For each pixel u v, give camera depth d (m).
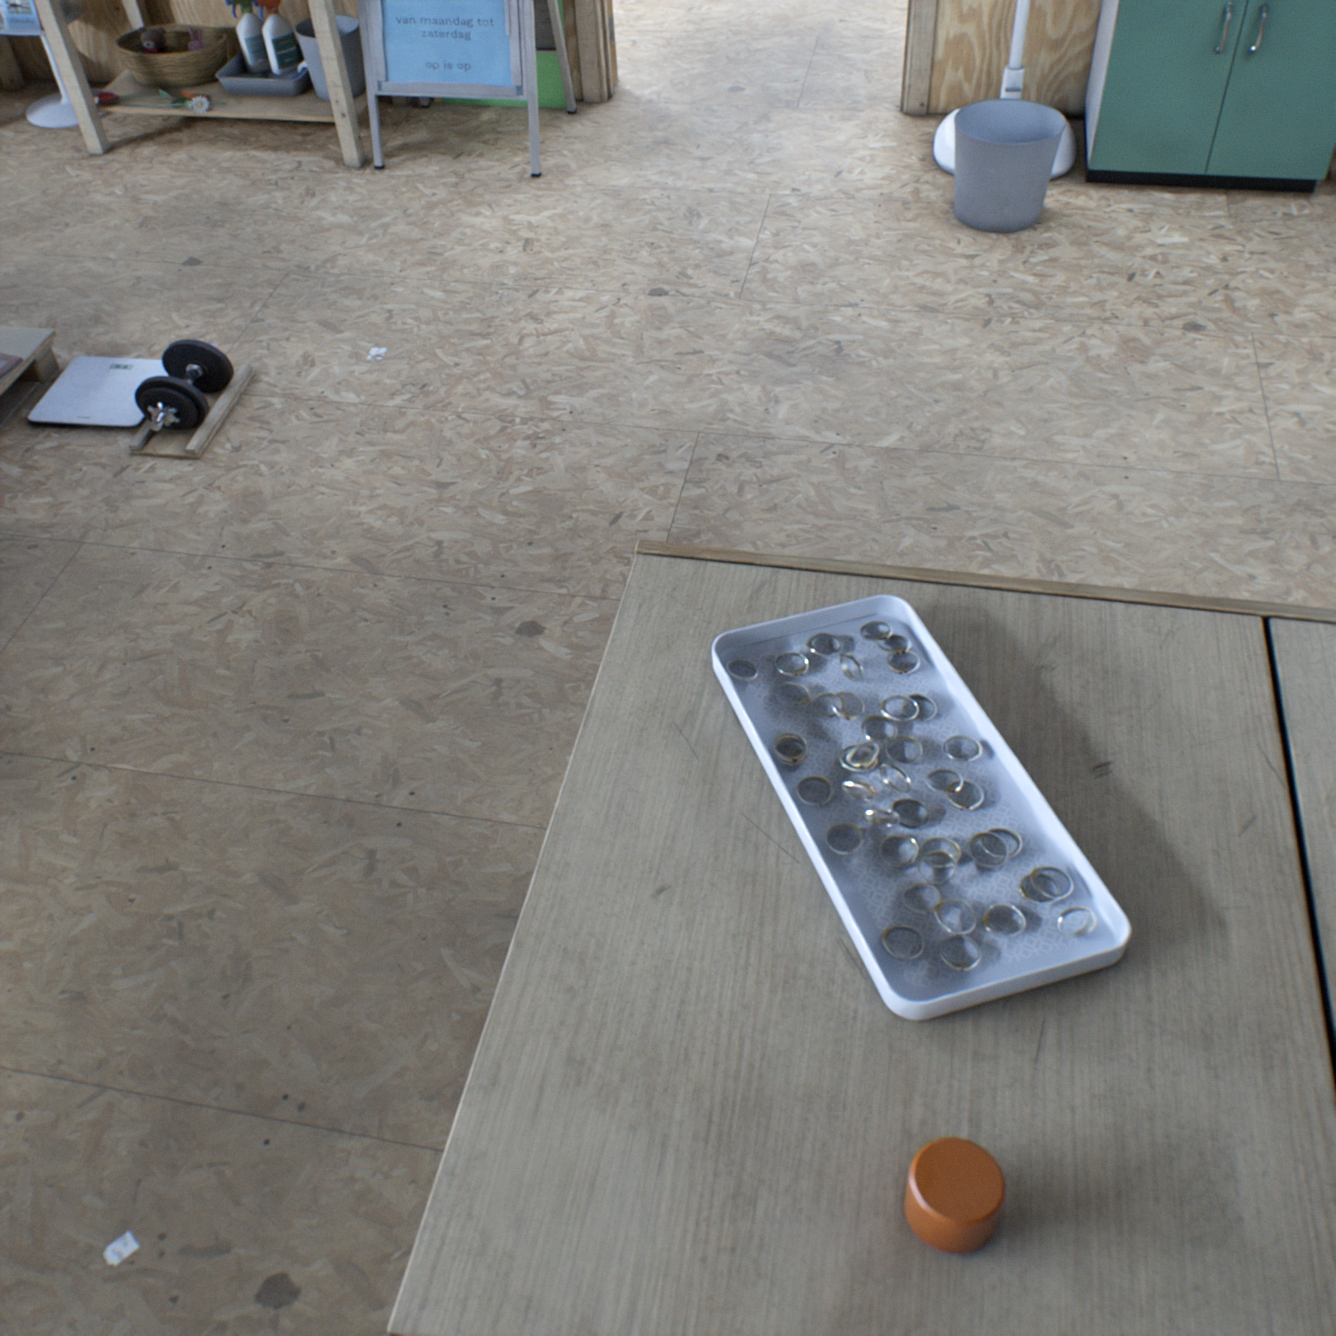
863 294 3.827
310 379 3.668
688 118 4.698
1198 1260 0.641
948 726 0.880
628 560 3.076
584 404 3.518
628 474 3.300
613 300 3.874
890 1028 0.734
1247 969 0.748
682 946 0.777
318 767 2.686
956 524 3.105
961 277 3.864
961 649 0.932
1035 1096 0.702
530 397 3.553
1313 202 4.062
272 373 3.698
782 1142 0.692
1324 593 2.884
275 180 4.526
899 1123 0.696
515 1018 0.750
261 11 4.631
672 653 0.944
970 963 0.751
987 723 0.862
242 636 2.965
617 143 4.589
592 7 4.590
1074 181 4.232
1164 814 0.825
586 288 3.929
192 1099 2.197
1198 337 3.589
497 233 4.189
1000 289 3.808
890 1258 0.649
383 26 4.296
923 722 0.883
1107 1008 0.735
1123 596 0.961
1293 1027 0.722
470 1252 0.661
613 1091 0.716
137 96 4.667
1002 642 0.935
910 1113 0.699
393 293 3.966
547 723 2.737
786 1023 0.739
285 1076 2.217
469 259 4.084
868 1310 0.633
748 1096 0.710
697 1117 0.704
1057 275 3.845
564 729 2.723
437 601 3.012
